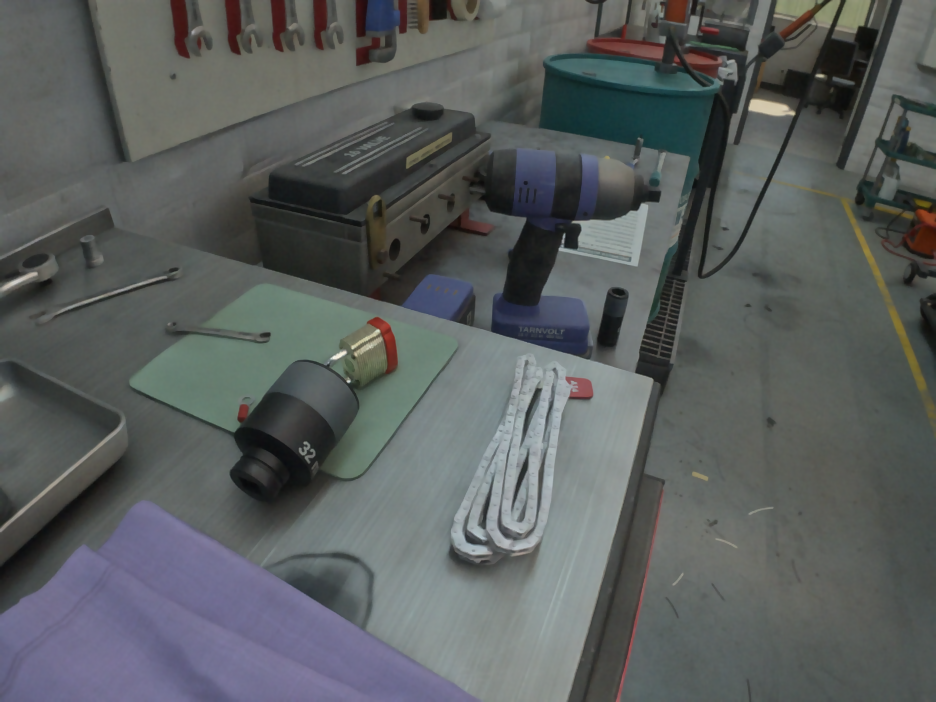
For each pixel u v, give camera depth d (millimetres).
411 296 693
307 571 280
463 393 398
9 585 255
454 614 267
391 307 482
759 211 3601
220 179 781
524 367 425
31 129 506
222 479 324
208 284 499
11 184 505
